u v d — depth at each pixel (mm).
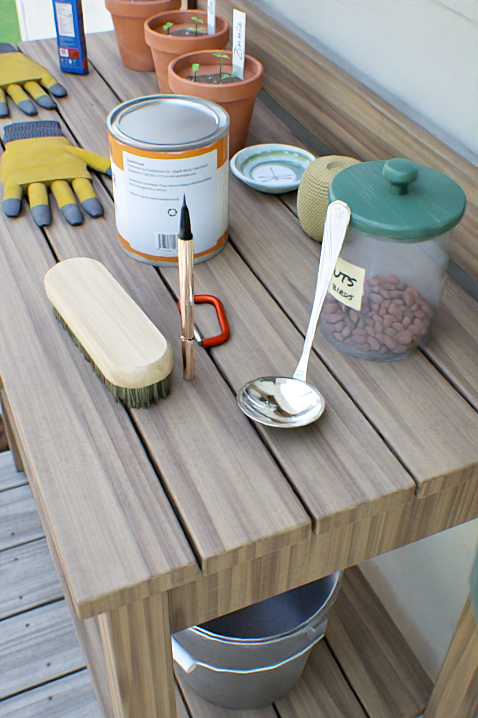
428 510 656
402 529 658
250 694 1003
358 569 1212
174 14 1013
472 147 788
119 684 596
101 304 642
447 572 1054
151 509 540
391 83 888
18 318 692
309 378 642
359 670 1091
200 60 916
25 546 1518
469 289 859
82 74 1098
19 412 607
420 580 1136
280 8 1081
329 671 1089
